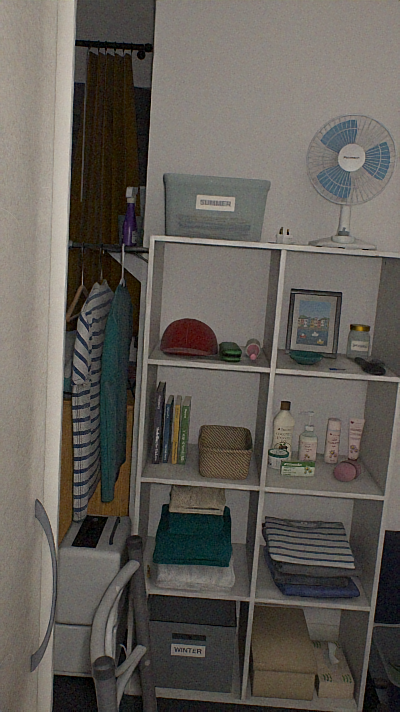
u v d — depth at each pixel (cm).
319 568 204.1
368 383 227.1
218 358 200.5
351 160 192.2
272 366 191.2
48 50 96.9
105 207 328.8
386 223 219.4
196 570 205.5
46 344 108.3
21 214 89.7
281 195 218.8
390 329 204.0
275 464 213.4
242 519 239.0
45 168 99.9
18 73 84.1
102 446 197.9
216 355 205.5
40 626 119.0
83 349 191.2
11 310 88.4
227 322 226.7
